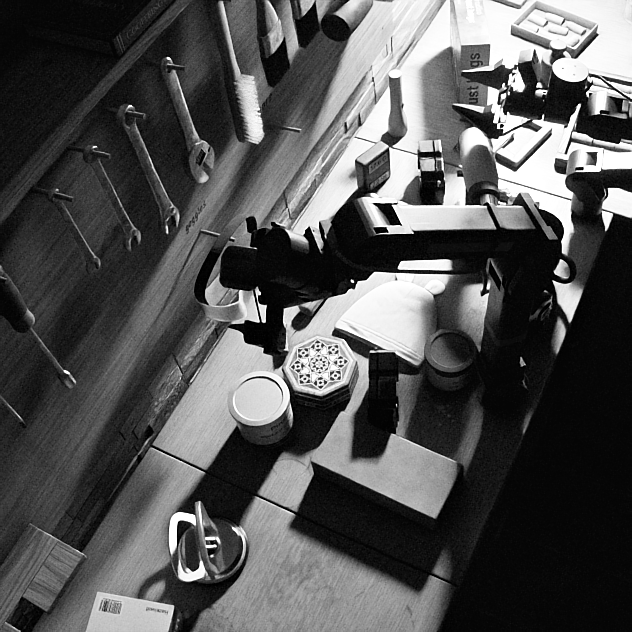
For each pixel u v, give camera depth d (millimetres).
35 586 1092
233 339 1543
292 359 1445
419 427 1400
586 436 2291
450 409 1411
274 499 1359
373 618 1233
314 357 1441
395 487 1293
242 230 1436
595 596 2045
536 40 1898
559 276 1491
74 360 1122
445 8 2016
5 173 724
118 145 1050
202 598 1281
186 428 1452
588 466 2242
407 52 1961
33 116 763
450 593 1239
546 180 1667
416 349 1469
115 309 1170
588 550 2114
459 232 982
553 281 1529
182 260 1290
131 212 1126
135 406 1309
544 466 2259
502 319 1165
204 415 1462
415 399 1430
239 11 1191
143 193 1136
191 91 1154
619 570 2073
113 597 1230
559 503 2195
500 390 1298
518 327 1188
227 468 1400
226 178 1326
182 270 1301
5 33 816
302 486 1366
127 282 1175
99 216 1066
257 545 1319
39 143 740
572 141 1707
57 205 929
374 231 933
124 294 1178
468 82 1703
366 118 1868
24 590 1090
